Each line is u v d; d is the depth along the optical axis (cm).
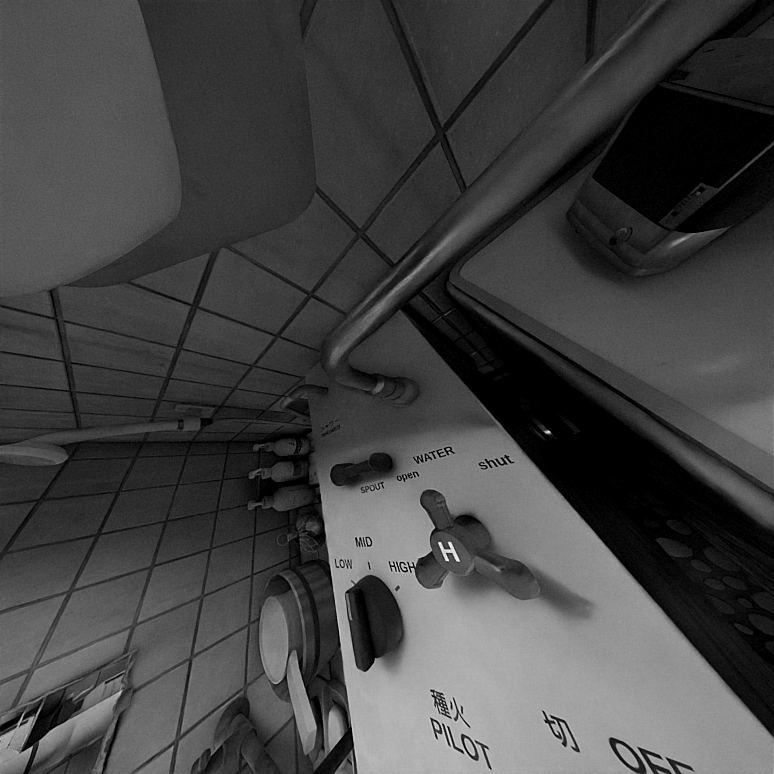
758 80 8.2
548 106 5.3
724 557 38.2
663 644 7.7
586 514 12.5
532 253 20.6
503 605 11.0
